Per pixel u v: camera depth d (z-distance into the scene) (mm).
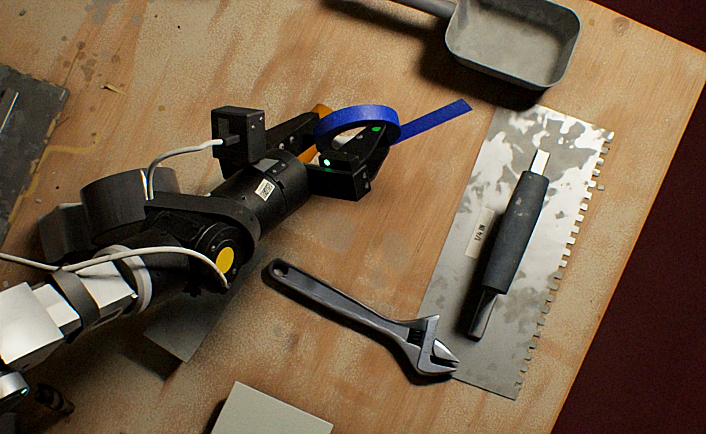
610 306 2483
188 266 1421
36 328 1298
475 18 1749
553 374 1683
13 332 1282
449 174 1721
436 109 1733
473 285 1698
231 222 1481
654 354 2470
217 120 1489
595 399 2457
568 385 1681
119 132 1727
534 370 1684
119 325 1690
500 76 1714
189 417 1673
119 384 1679
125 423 1671
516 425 1674
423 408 1676
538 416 1676
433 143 1727
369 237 1708
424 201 1715
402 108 1733
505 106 1733
